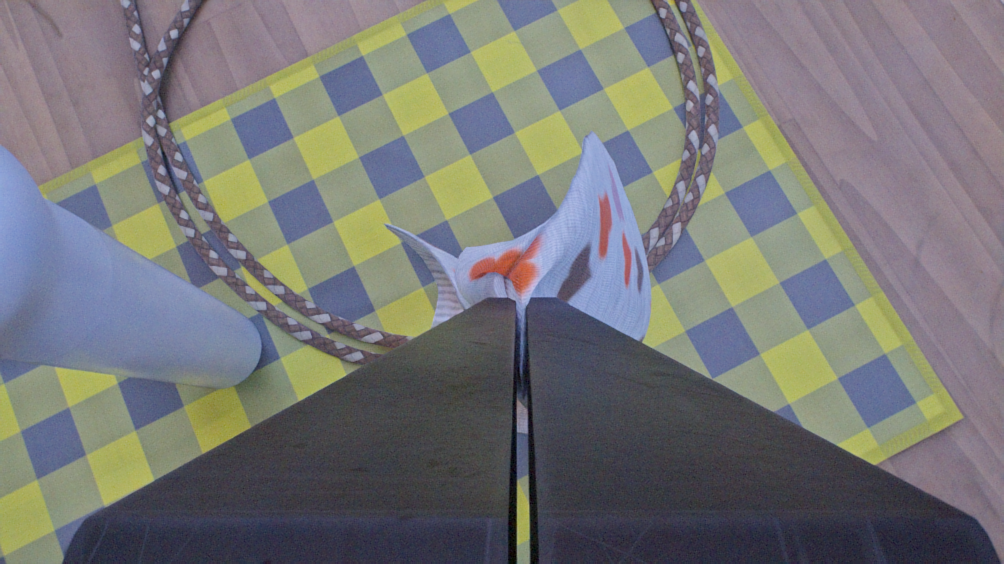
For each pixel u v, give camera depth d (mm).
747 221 251
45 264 129
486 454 55
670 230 247
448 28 272
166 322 181
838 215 251
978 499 230
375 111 267
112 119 273
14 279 121
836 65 263
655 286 248
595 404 67
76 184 267
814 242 249
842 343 241
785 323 243
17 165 127
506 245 137
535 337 97
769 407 238
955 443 234
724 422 61
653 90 263
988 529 228
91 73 278
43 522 243
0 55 281
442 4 275
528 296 125
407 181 261
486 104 265
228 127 269
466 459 54
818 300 244
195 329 197
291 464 53
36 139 273
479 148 262
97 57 279
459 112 265
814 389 239
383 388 73
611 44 268
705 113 257
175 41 274
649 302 211
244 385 249
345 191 261
